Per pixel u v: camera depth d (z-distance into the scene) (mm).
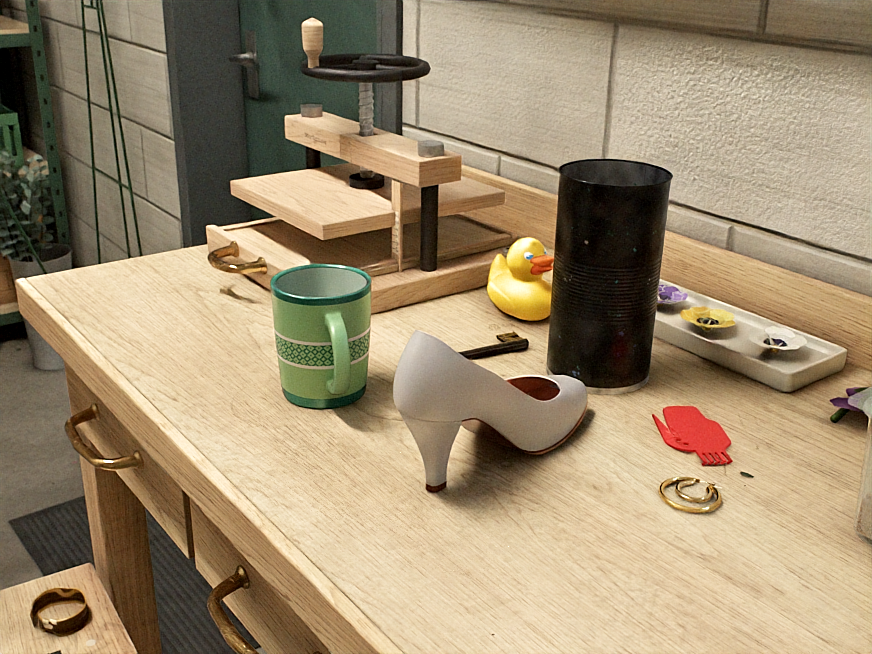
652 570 667
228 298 1119
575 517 724
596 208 846
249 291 1141
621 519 723
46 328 1087
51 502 2328
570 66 1227
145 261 1230
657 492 758
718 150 1075
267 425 845
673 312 1072
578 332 895
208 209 2344
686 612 628
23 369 2991
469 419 730
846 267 982
